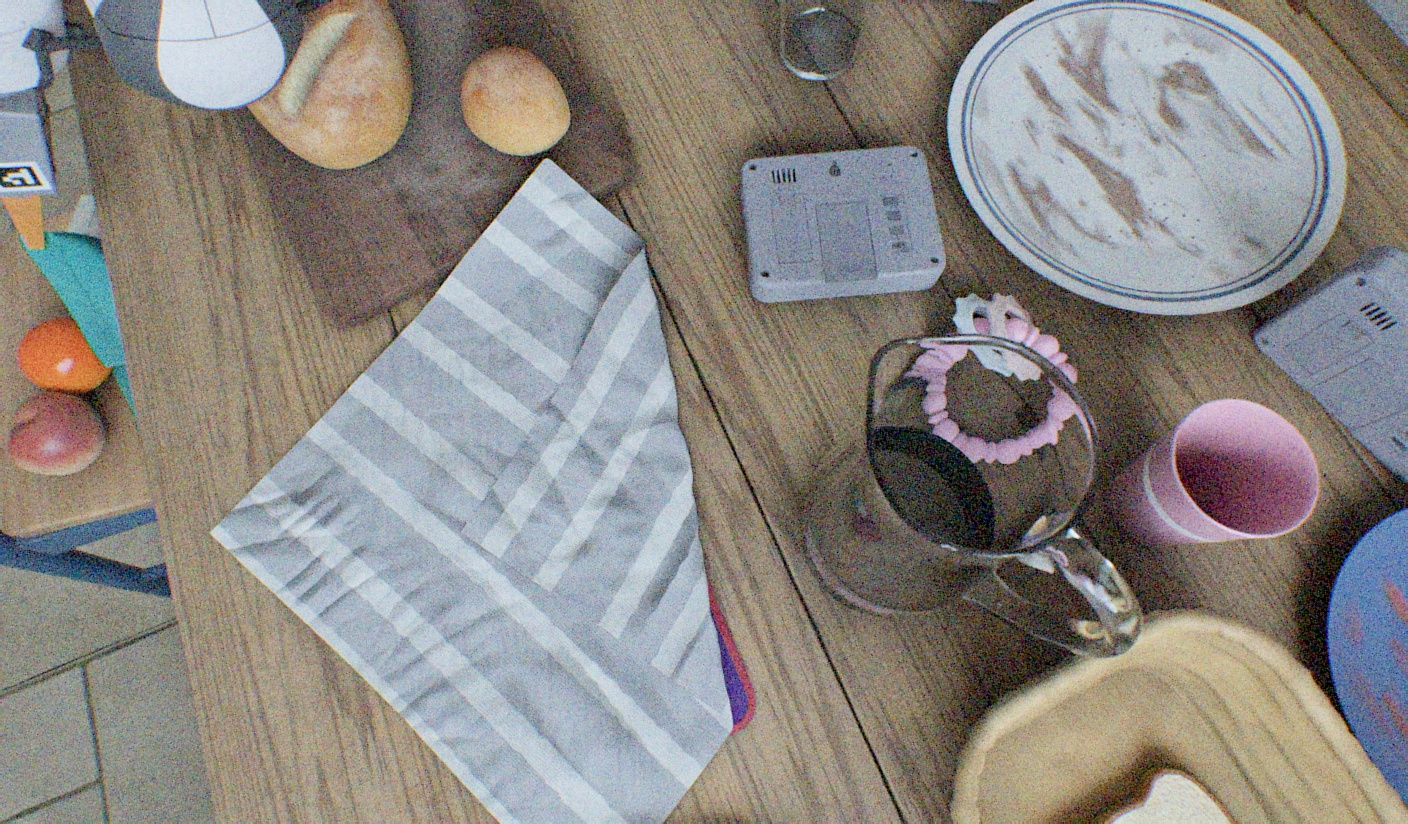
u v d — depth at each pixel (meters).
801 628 0.483
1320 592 0.481
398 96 0.557
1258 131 0.573
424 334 0.550
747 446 0.521
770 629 0.483
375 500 0.513
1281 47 0.583
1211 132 0.578
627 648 0.478
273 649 0.488
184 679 1.206
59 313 0.895
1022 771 0.448
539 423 0.525
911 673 0.473
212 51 0.424
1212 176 0.566
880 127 0.598
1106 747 0.451
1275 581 0.483
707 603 0.475
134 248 0.583
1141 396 0.524
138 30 0.405
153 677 1.209
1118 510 0.483
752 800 0.453
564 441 0.520
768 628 0.483
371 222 0.563
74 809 1.152
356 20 0.535
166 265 0.577
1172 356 0.532
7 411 0.859
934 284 0.550
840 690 0.471
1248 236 0.544
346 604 0.494
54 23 0.471
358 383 0.539
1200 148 0.574
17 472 0.836
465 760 0.461
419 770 0.463
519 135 0.550
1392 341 0.450
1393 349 0.452
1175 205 0.559
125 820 1.145
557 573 0.493
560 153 0.577
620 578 0.489
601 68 0.623
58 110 1.562
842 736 0.463
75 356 0.804
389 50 0.552
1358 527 0.492
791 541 0.500
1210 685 0.437
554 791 0.454
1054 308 0.546
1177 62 0.596
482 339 0.547
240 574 0.503
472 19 0.620
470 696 0.472
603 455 0.516
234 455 0.529
